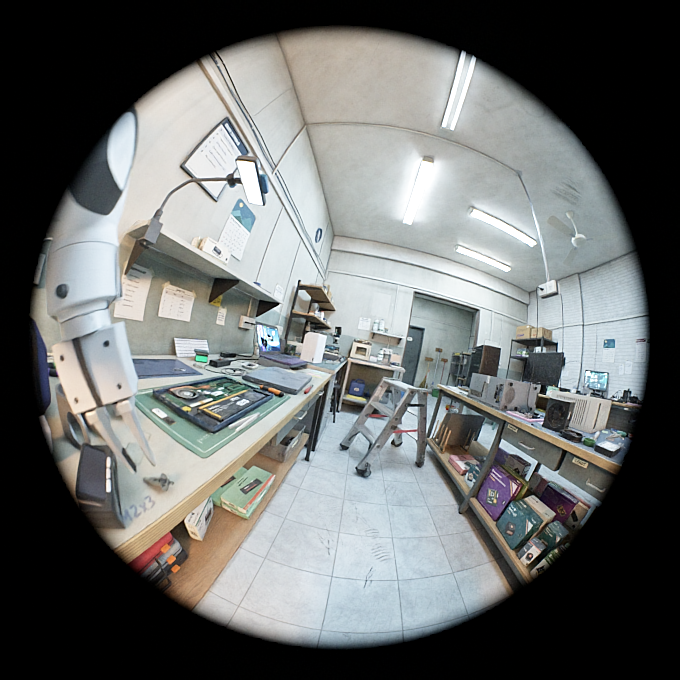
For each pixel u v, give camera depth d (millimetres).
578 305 1428
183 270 687
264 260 1408
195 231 676
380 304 3309
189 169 455
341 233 3285
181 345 749
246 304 1322
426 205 1996
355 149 1381
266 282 1535
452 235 2415
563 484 567
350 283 3385
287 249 1748
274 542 519
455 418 1510
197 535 267
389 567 428
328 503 905
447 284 3199
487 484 713
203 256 583
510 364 2950
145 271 476
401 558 480
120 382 91
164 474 131
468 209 1746
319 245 2703
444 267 3148
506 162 818
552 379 827
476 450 1467
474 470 916
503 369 2967
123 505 53
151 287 529
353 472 1306
